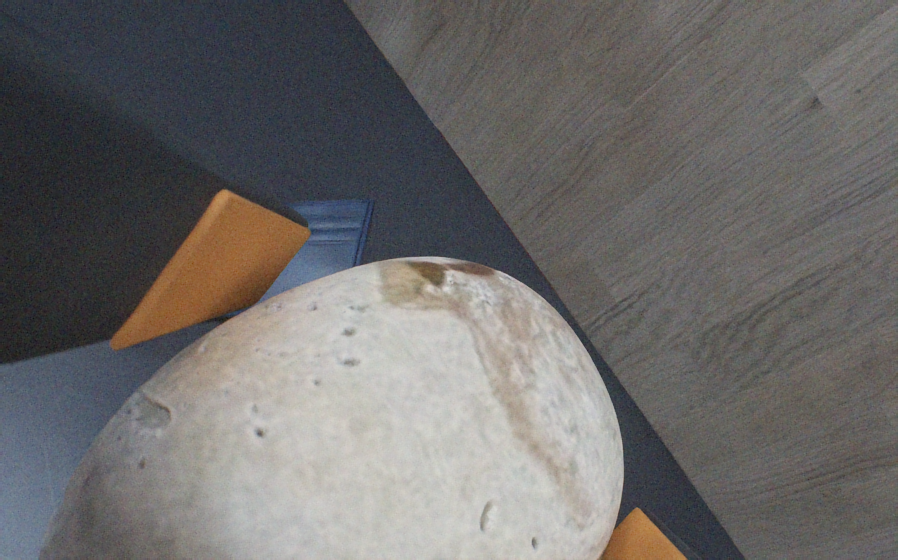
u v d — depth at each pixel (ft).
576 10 1.145
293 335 0.197
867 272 1.062
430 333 0.226
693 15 1.020
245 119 1.134
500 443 0.222
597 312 1.500
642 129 1.199
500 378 0.236
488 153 1.461
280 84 1.231
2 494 0.651
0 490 0.651
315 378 0.188
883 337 1.098
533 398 0.243
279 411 0.175
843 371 1.184
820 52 0.925
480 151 1.473
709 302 1.302
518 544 0.214
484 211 1.500
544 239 1.489
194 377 0.175
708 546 1.520
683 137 1.156
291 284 0.945
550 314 0.291
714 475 1.524
